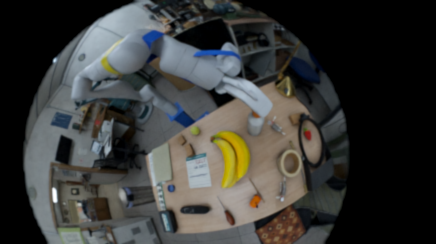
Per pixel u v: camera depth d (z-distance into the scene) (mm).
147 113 1988
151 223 1465
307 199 273
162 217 467
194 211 409
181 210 439
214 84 151
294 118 228
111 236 811
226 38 355
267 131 314
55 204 1218
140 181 1867
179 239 1256
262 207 287
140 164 1924
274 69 591
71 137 1136
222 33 312
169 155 543
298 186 213
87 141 1502
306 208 270
